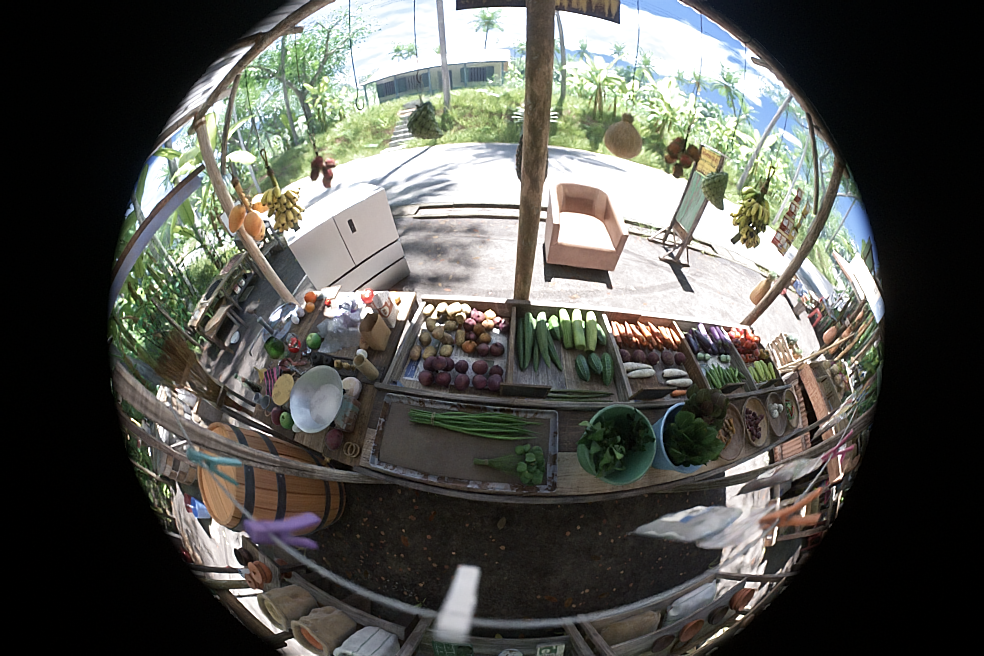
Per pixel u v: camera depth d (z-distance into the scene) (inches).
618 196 146.98
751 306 87.21
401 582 32.63
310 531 29.20
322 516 32.96
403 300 43.22
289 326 43.52
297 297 90.93
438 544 40.88
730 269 106.88
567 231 86.63
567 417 27.32
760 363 31.91
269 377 31.55
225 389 25.76
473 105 272.41
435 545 40.65
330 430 28.27
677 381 32.84
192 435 3.83
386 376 31.80
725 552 24.52
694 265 104.57
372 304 36.24
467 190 142.86
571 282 91.80
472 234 112.46
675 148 17.84
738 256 115.14
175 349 13.63
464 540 41.94
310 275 58.61
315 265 58.46
